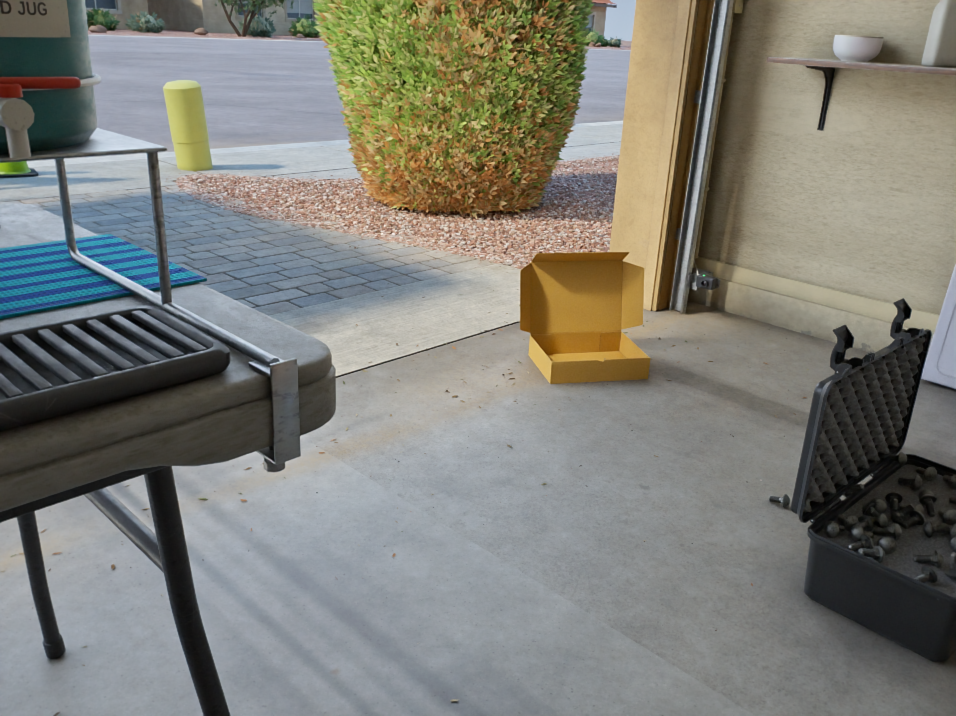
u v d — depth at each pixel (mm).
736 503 1932
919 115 2672
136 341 685
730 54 3064
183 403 599
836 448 1623
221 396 619
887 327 2865
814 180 2956
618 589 1612
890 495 1700
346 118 4787
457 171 4475
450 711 1306
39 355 608
